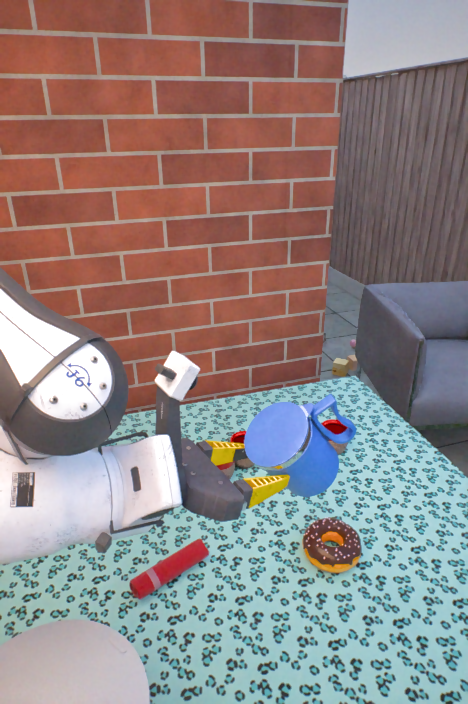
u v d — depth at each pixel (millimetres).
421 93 3217
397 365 2032
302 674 654
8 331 333
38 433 328
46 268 1118
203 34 1019
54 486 393
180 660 673
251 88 1093
